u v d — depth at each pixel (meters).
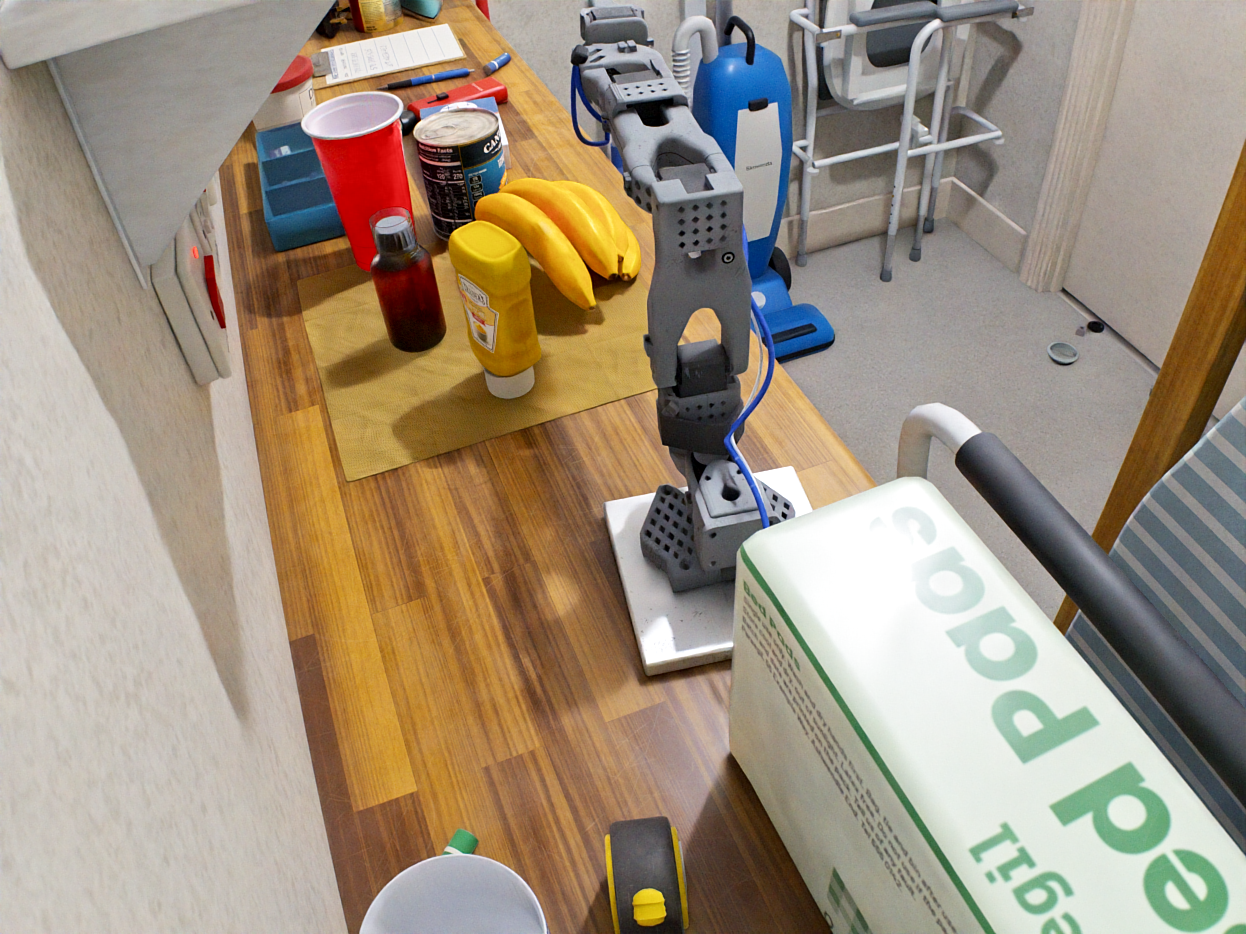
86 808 0.242
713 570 0.643
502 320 0.751
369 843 0.553
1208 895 0.310
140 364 0.471
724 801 0.560
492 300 0.740
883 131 2.385
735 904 0.516
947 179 2.557
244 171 1.169
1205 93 1.766
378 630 0.663
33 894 0.196
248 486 0.701
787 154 2.026
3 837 0.193
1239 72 1.673
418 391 0.839
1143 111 1.936
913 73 2.043
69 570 0.289
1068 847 0.329
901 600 0.412
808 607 0.413
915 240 2.459
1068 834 0.332
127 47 0.448
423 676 0.635
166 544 0.419
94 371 0.384
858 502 0.455
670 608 0.644
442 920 0.500
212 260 0.612
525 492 0.748
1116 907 0.311
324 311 0.936
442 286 0.951
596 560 0.696
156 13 0.369
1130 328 2.186
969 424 0.596
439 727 0.607
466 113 0.983
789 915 0.509
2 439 0.265
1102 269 2.215
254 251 1.029
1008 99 2.257
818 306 2.379
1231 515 0.664
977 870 0.328
